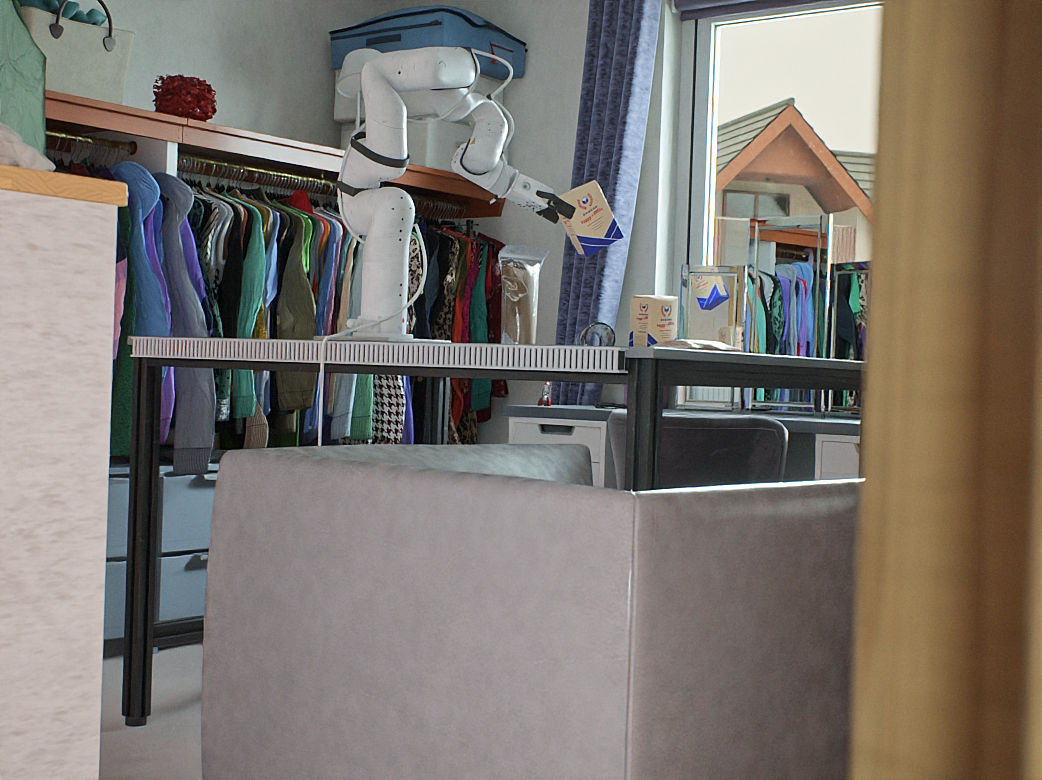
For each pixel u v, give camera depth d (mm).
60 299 1332
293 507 1738
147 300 3954
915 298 353
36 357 1314
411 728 1576
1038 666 230
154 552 3384
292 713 1721
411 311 4811
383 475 1638
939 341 349
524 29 5332
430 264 4934
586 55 4957
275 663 1746
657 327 3735
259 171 4612
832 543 1616
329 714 1673
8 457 1294
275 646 1746
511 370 2763
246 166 4568
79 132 4348
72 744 1358
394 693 1595
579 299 4966
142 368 3354
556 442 4486
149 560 3375
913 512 353
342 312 4591
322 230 4509
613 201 4893
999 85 342
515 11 5358
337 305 4666
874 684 358
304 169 4993
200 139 4208
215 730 1834
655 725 1399
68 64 3906
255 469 1799
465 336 5058
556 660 1433
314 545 1703
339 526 1675
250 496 1800
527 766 1455
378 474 1645
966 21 346
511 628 1475
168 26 4708
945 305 349
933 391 350
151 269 3956
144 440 3349
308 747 1701
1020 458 337
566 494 1447
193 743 3233
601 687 1396
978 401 343
